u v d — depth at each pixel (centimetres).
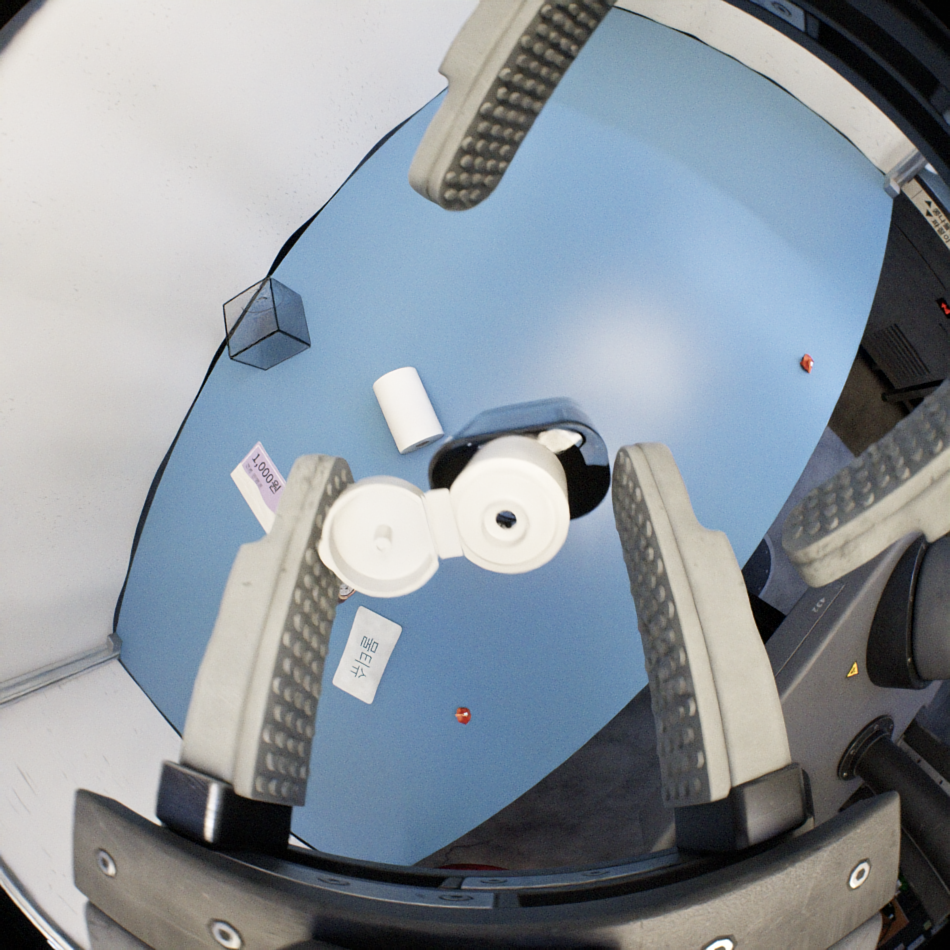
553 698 45.5
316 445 49.2
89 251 23.4
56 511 36.3
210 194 33.2
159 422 48.4
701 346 41.9
